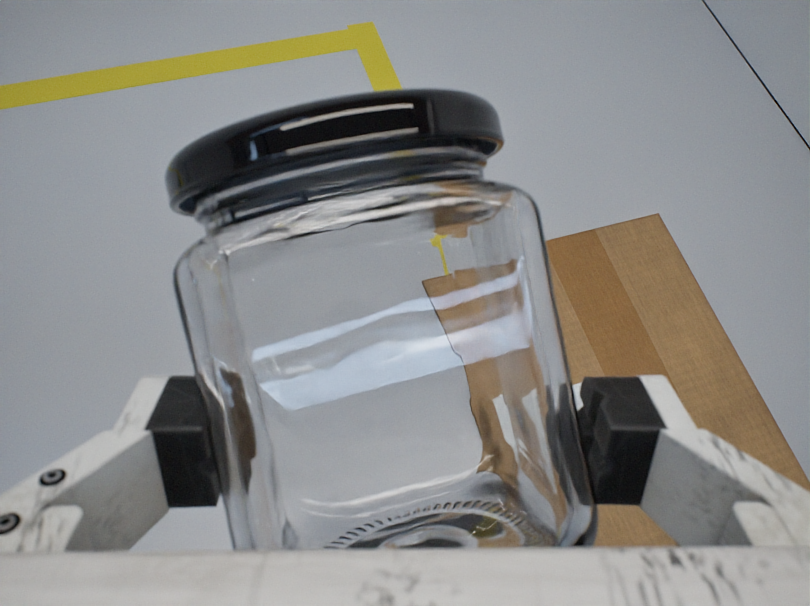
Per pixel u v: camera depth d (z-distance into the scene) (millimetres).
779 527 92
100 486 101
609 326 512
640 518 451
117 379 457
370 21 630
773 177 602
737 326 530
